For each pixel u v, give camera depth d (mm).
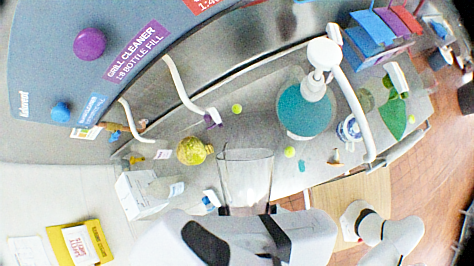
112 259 568
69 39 83
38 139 283
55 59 87
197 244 60
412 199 644
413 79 265
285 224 138
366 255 207
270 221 143
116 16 100
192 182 626
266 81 542
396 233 165
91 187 757
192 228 68
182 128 673
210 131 614
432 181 497
